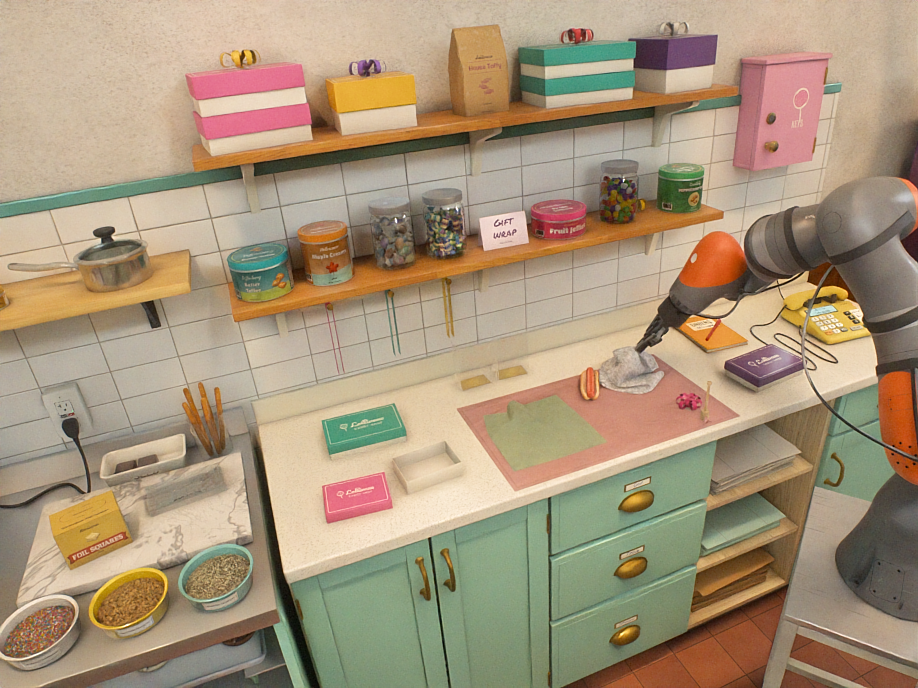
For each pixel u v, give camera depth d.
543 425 1.566
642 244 1.889
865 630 1.164
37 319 1.160
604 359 1.839
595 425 1.559
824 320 1.864
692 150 1.813
